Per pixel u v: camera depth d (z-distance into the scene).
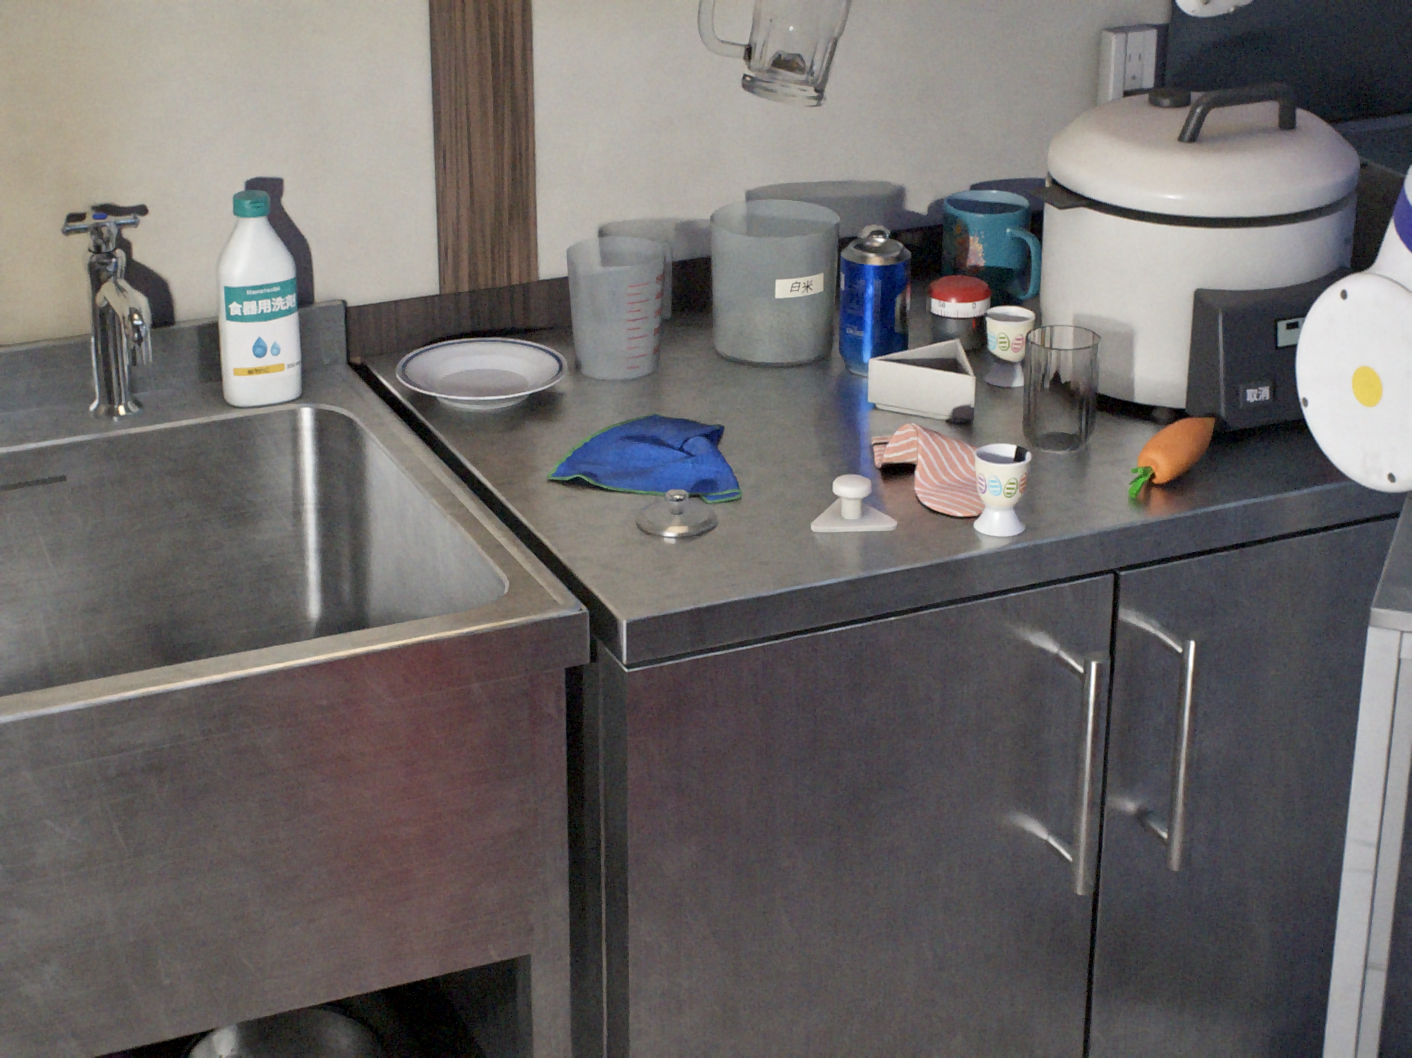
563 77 2.716
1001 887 2.450
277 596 2.667
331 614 2.681
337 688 2.139
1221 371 2.494
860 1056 2.454
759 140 2.829
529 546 2.361
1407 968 2.703
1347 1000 2.250
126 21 2.520
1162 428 2.560
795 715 2.290
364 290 2.711
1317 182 2.510
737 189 2.839
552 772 2.275
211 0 2.545
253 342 2.579
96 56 2.520
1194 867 2.538
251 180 2.623
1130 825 2.487
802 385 2.659
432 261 2.729
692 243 2.841
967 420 2.571
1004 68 2.918
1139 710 2.442
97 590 2.590
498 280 2.761
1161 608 2.410
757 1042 2.400
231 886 2.171
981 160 2.947
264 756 2.141
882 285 2.635
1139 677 2.428
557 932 2.335
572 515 2.375
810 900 2.367
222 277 2.556
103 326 2.544
